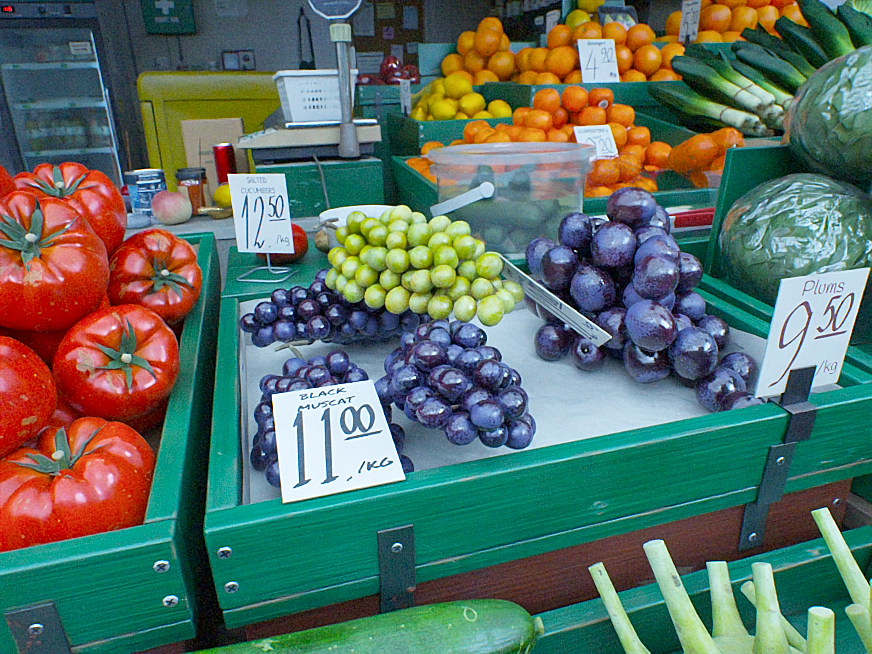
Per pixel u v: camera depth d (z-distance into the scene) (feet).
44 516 1.091
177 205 4.524
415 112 5.606
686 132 4.891
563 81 5.718
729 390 1.661
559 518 1.293
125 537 1.047
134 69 13.256
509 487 1.218
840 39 5.458
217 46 13.606
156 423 1.643
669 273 1.655
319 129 4.684
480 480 1.189
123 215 1.800
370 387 1.412
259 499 1.427
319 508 1.111
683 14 6.684
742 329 1.858
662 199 3.794
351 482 1.158
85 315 1.437
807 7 5.695
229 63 13.430
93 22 11.050
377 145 6.351
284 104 5.065
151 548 1.039
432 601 1.315
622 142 4.588
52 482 1.146
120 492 1.159
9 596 0.998
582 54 5.503
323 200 4.732
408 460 1.459
